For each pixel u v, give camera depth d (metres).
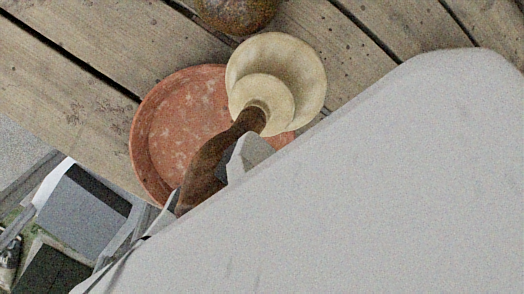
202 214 0.066
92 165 0.310
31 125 0.285
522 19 0.373
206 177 0.116
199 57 0.297
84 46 0.273
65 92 0.282
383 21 0.316
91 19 0.267
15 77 0.267
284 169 0.051
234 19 0.219
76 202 0.937
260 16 0.223
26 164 1.105
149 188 0.301
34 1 0.249
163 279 0.058
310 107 0.232
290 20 0.300
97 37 0.273
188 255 0.057
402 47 0.329
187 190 0.113
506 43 0.354
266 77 0.190
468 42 0.342
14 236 0.846
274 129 0.202
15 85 0.269
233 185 0.064
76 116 0.292
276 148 0.330
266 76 0.190
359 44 0.320
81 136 0.299
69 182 0.914
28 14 0.251
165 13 0.278
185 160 0.318
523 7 0.408
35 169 0.707
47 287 1.036
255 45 0.225
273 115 0.193
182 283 0.051
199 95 0.301
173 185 0.324
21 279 0.976
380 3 0.309
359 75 0.330
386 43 0.324
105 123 0.299
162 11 0.277
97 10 0.265
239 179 0.065
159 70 0.294
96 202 0.950
